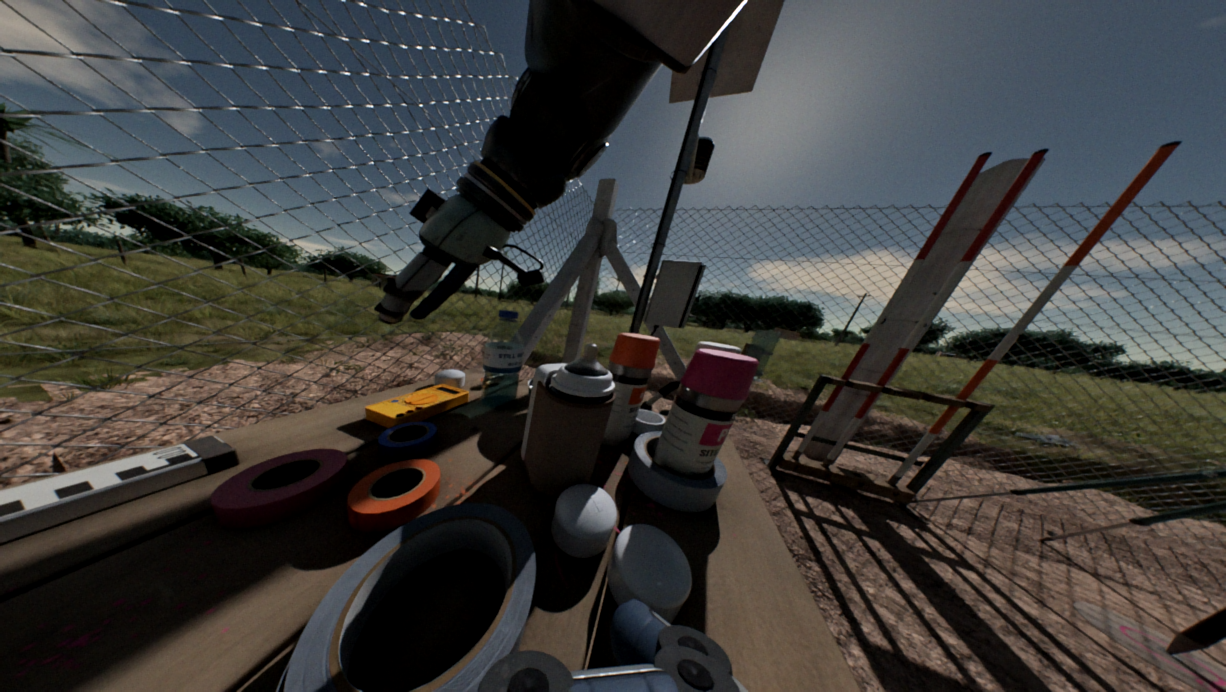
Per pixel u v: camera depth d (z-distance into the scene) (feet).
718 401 0.739
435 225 0.543
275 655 0.407
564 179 0.588
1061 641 2.234
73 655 0.371
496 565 0.571
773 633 0.511
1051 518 4.046
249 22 1.162
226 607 0.444
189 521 0.589
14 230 0.885
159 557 0.504
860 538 3.113
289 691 0.301
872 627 2.150
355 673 0.389
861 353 3.624
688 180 3.833
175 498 0.630
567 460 0.726
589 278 5.686
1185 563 3.417
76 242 113.504
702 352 0.782
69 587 0.444
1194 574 3.238
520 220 0.635
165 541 0.534
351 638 0.398
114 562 0.487
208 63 1.102
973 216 3.502
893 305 3.383
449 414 1.237
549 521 0.704
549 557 0.604
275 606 0.454
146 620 0.416
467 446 0.999
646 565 0.514
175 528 0.561
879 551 2.954
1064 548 3.403
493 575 0.550
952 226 3.718
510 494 0.783
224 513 0.561
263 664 0.394
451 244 0.565
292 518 0.618
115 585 0.454
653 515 0.774
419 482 0.765
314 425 1.005
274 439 0.893
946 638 2.139
